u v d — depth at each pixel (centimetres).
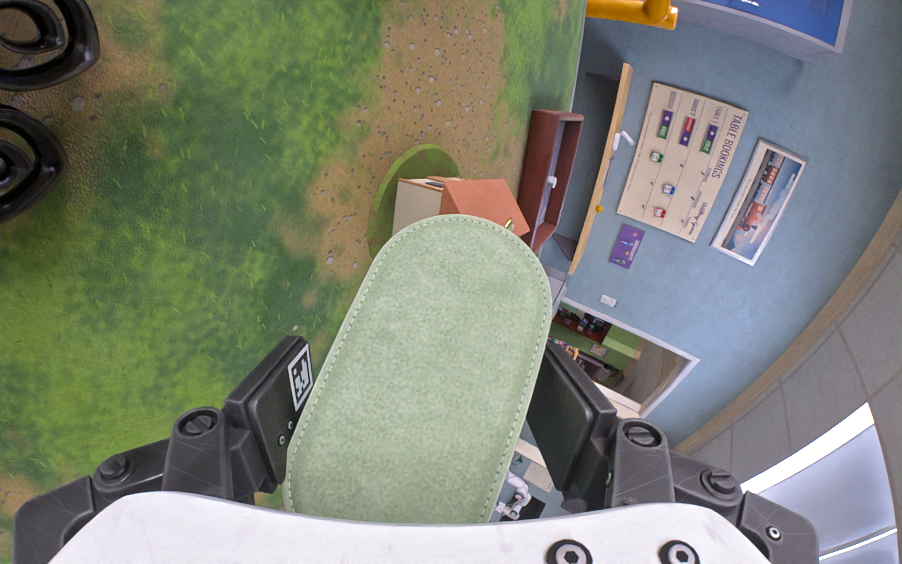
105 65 6.2
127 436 11.7
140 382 12.0
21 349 6.5
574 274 230.7
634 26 115.6
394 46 16.8
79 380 9.1
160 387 13.1
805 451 95.9
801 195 101.6
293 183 16.0
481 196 22.7
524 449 249.2
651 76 126.5
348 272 23.0
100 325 9.6
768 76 86.0
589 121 163.4
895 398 47.9
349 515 6.9
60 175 6.0
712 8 67.6
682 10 82.8
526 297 9.2
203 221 12.6
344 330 8.9
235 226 14.1
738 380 175.9
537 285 9.5
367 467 7.4
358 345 8.6
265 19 10.2
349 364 8.4
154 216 10.4
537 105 39.6
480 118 29.0
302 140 15.2
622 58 130.2
